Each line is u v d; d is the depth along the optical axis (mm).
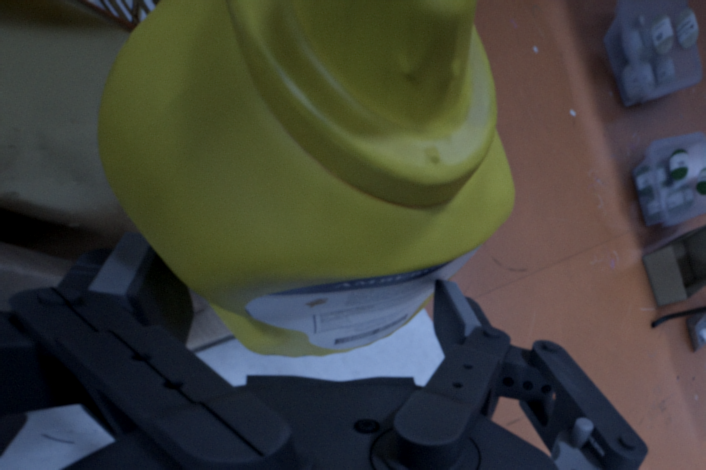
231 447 52
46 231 179
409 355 419
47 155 141
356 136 61
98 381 57
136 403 55
